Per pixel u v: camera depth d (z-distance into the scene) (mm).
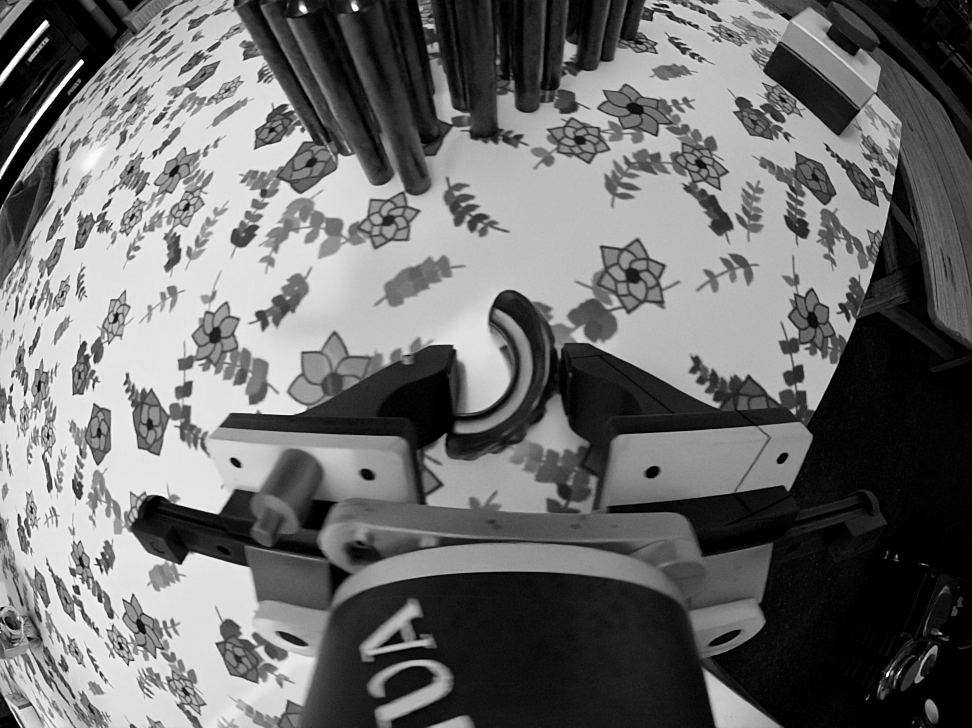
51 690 111
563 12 125
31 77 200
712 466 66
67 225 190
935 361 754
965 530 648
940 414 756
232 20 223
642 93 174
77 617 131
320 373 153
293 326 157
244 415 76
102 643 128
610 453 69
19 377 168
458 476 144
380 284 159
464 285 157
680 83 176
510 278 156
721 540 64
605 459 73
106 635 130
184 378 156
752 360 146
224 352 157
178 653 130
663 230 158
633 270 155
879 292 685
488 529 51
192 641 132
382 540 51
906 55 1204
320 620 52
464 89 160
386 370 119
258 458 69
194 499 146
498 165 167
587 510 139
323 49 90
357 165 171
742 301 150
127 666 126
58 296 176
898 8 1129
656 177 163
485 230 161
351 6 71
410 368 120
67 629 129
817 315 148
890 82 567
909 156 505
